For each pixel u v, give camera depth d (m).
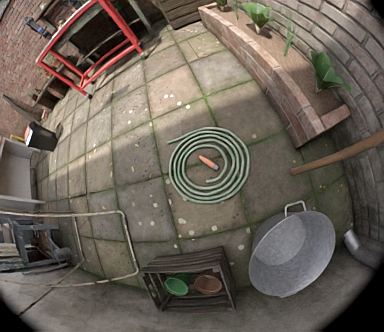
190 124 0.827
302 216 0.410
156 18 1.501
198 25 1.168
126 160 0.921
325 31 0.238
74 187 1.079
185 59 1.032
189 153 0.758
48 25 0.877
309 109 0.388
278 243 0.442
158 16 1.481
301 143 0.485
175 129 0.853
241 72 0.809
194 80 0.922
